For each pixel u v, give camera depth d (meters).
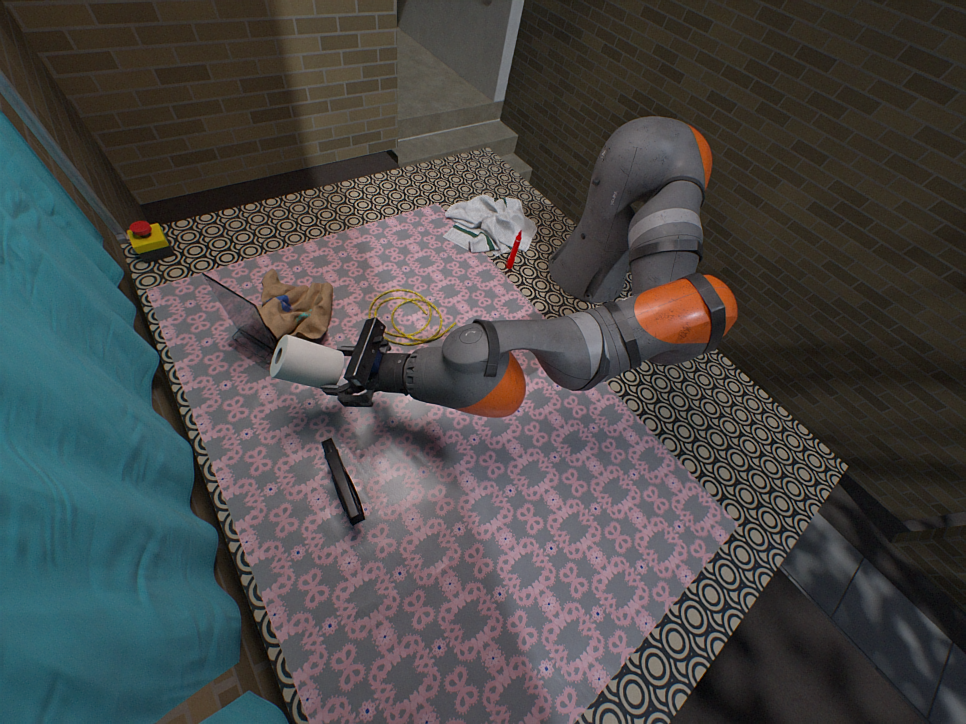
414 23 3.667
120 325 0.684
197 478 0.780
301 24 1.835
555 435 0.838
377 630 0.603
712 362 1.030
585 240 0.991
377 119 2.417
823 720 1.224
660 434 0.881
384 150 2.612
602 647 0.636
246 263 0.971
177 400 0.755
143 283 0.892
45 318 0.515
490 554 0.688
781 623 1.364
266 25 1.761
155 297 0.876
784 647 1.323
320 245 1.046
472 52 3.234
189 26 1.616
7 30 1.162
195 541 0.563
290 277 0.968
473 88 3.376
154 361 0.777
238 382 0.794
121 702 0.316
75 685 0.275
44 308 0.517
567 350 0.600
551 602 0.661
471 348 0.571
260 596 0.605
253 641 0.639
